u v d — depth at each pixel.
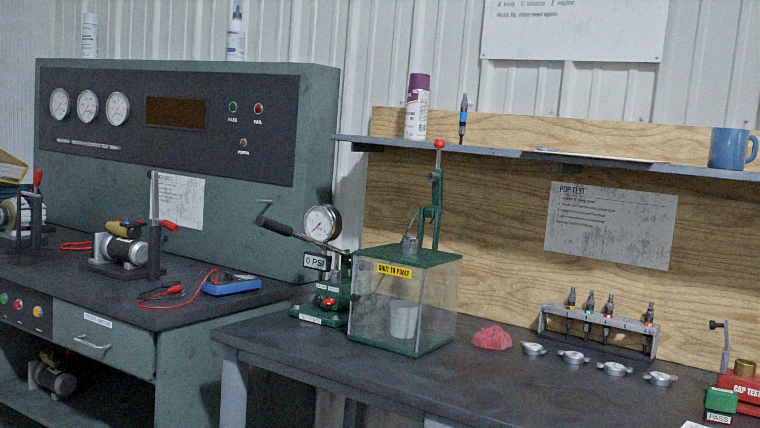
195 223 2.521
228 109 2.384
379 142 1.965
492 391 1.470
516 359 1.698
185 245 2.559
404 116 2.162
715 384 1.574
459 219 2.082
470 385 1.495
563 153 1.661
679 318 1.757
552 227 1.925
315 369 1.559
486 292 2.050
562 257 1.915
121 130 2.712
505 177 1.991
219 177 2.437
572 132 1.875
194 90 2.470
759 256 1.647
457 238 2.090
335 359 1.590
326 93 2.254
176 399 1.892
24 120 3.169
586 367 1.680
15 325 2.213
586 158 1.646
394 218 2.208
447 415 1.379
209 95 2.430
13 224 2.467
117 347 1.888
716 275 1.703
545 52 1.923
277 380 2.266
